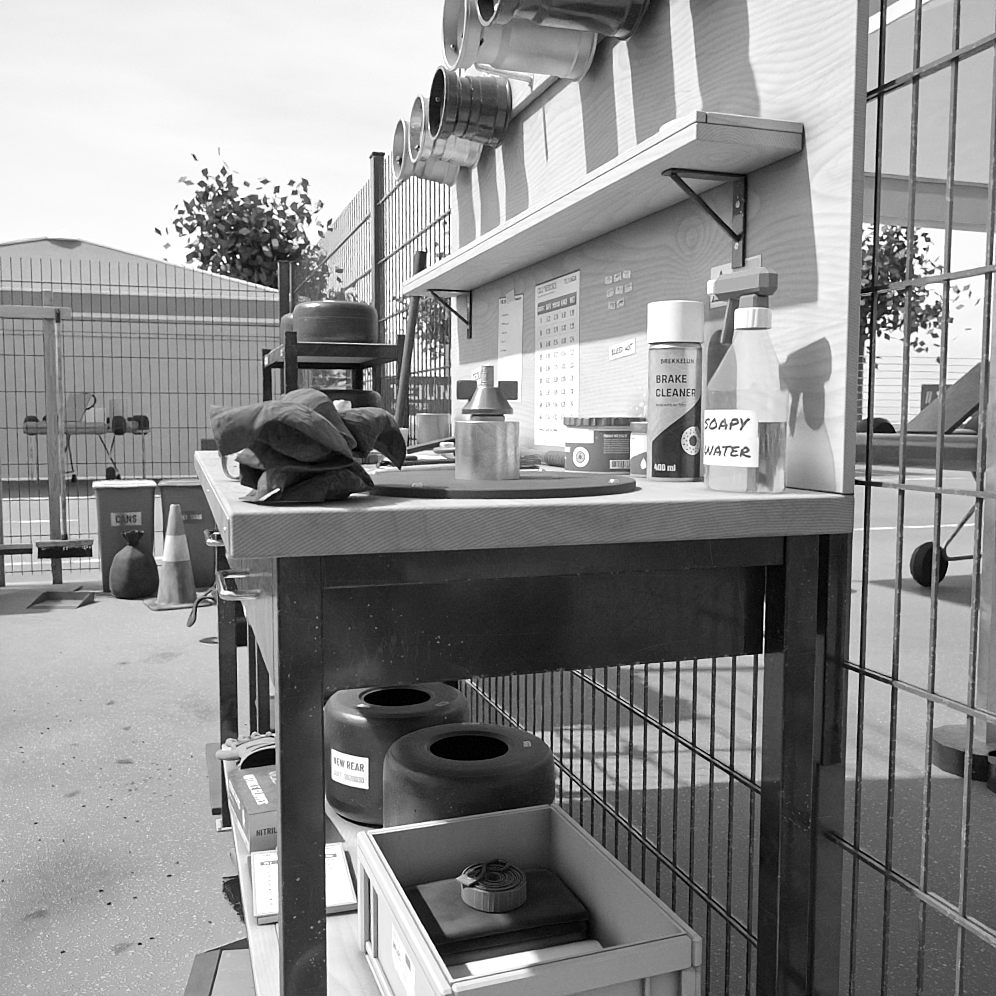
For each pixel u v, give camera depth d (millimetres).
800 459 1057
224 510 877
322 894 884
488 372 1076
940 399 923
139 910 1856
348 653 915
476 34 1432
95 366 14482
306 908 880
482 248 1690
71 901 1890
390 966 1227
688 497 957
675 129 1038
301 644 861
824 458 1018
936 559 934
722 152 1047
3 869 2022
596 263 1552
